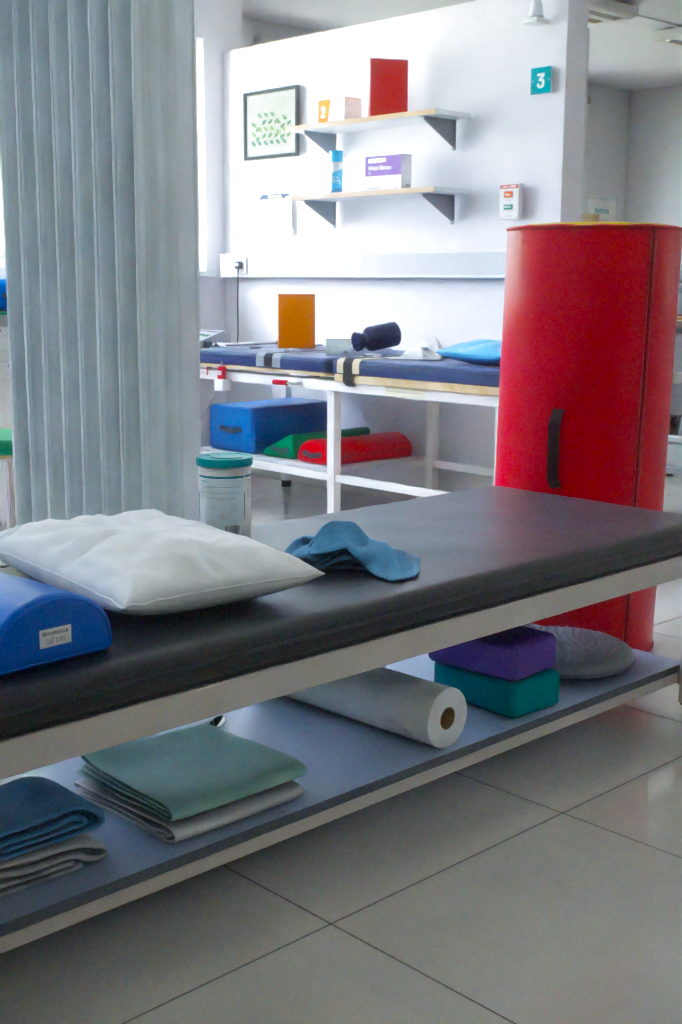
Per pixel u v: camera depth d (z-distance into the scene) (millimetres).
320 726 2435
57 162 2819
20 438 3122
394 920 1945
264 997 1734
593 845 2207
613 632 3246
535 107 4859
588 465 3148
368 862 2138
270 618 1927
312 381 4934
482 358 4384
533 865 2130
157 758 2120
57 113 2802
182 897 2013
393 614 2054
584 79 4822
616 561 2500
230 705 1841
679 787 2463
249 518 2463
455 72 5124
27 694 1601
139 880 1834
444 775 2306
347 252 5614
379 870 2109
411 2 6816
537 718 2487
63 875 1820
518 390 3220
